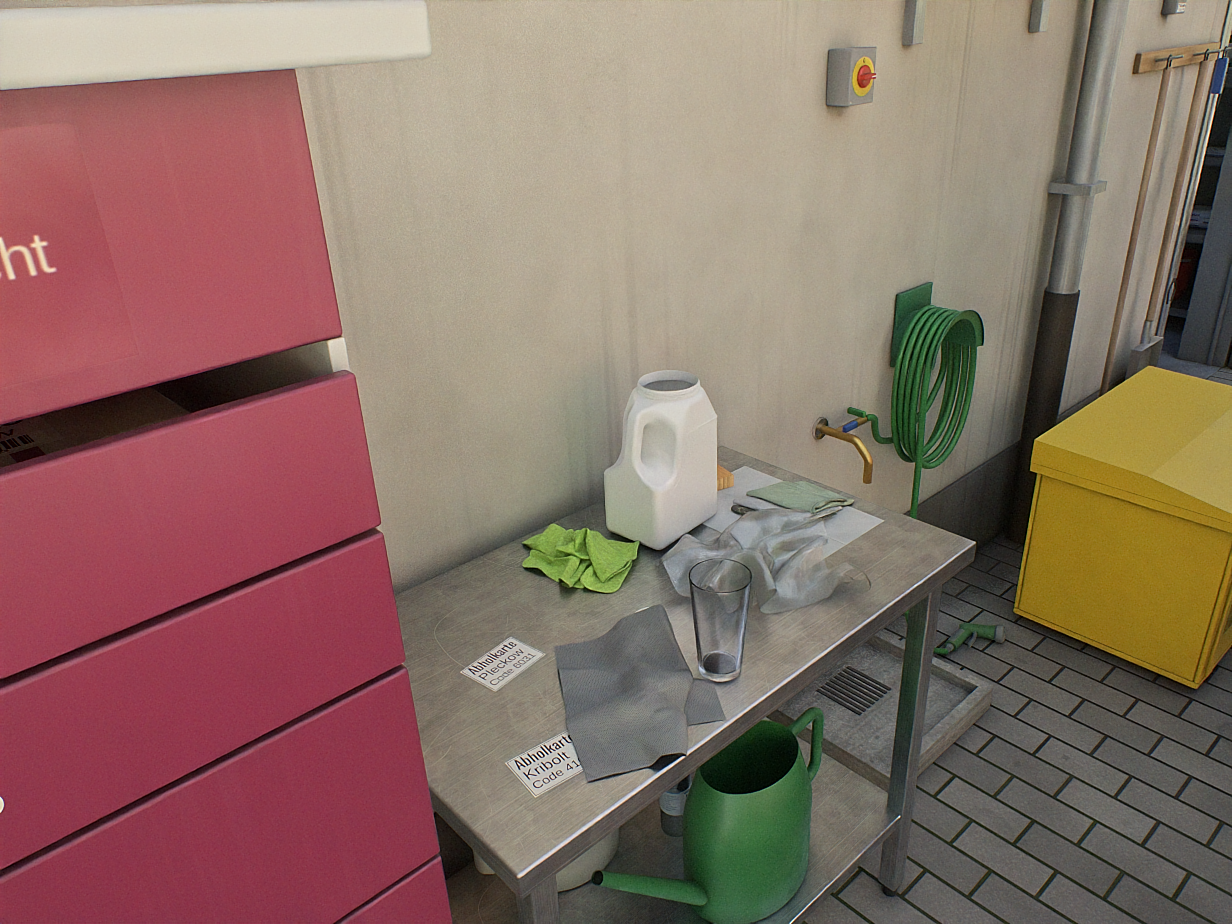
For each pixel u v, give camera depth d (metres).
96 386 0.619
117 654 0.662
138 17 0.470
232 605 0.712
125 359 0.626
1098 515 2.521
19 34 0.440
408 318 1.435
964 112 2.337
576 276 1.638
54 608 0.624
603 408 1.782
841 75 1.907
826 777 1.969
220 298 0.657
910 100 2.163
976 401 2.880
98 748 0.674
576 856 1.083
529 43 1.435
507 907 1.714
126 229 0.603
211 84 0.611
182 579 0.678
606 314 1.714
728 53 1.726
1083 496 2.535
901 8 2.037
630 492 1.606
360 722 0.831
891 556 1.579
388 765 0.869
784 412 2.196
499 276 1.527
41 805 0.658
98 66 0.465
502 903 1.722
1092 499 2.519
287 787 0.798
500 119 1.440
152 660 0.681
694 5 1.636
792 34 1.827
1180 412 2.714
